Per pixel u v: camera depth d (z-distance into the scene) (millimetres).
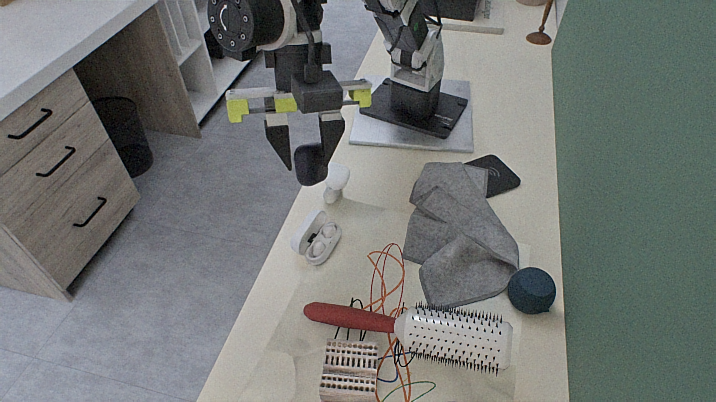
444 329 510
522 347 564
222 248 1796
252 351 564
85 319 1591
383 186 758
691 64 380
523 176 771
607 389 424
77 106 1482
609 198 506
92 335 1550
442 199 706
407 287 624
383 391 529
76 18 1529
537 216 710
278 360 555
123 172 1743
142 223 1889
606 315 456
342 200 737
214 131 2303
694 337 306
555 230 691
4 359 1498
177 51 2023
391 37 724
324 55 495
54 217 1473
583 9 804
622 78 538
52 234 1478
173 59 1946
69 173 1499
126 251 1791
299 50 471
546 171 779
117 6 1590
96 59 2061
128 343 1529
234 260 1755
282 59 479
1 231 1343
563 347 564
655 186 402
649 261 387
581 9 820
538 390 529
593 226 541
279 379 539
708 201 319
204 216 1912
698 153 343
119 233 1853
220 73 2493
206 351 1506
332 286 626
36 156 1371
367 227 698
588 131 633
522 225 698
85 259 1636
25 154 1335
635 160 455
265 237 1831
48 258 1481
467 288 620
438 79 831
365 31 3013
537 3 1205
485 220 674
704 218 320
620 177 486
